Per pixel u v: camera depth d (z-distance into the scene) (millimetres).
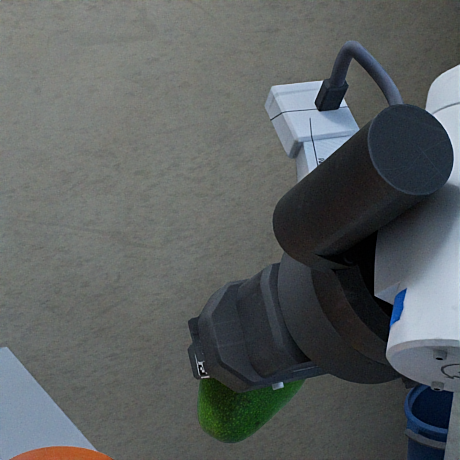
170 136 1516
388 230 455
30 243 1465
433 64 1709
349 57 537
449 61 1724
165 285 1600
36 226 1461
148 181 1523
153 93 1479
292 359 549
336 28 1591
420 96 1718
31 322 1509
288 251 479
